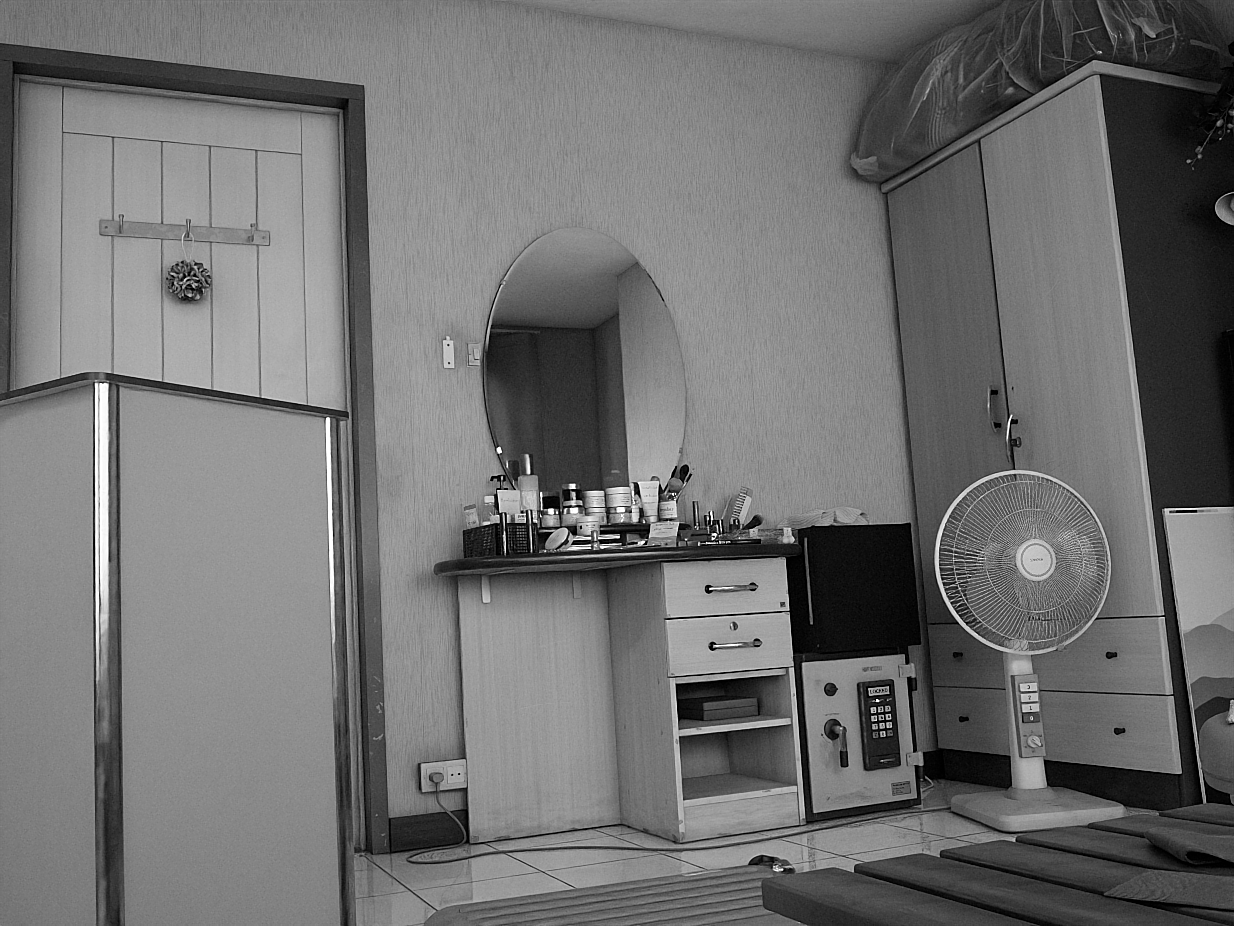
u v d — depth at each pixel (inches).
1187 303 122.85
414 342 127.95
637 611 123.48
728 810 117.39
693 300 142.50
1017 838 34.20
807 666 123.34
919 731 146.51
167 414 58.63
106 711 53.57
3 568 58.27
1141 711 117.00
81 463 55.69
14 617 57.47
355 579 124.28
